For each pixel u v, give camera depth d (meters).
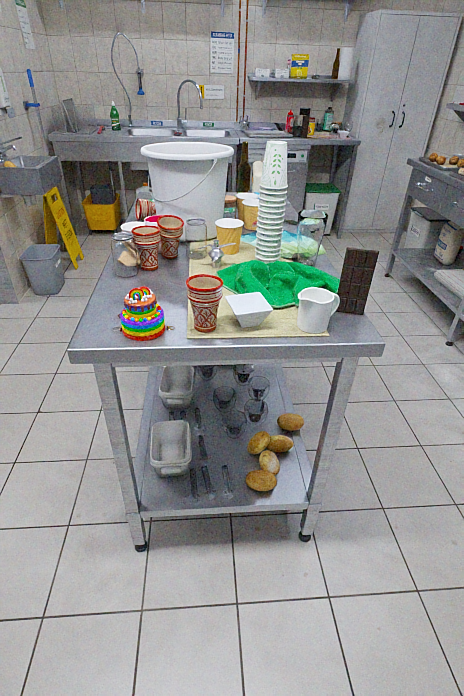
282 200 1.103
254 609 1.249
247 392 1.724
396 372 2.255
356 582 1.323
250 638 1.185
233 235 1.229
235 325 0.925
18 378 2.125
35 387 2.070
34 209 3.086
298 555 1.391
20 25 2.906
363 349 0.892
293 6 3.423
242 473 1.379
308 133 3.669
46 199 2.924
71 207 3.978
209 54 3.574
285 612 1.244
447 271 2.703
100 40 3.458
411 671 1.130
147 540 1.420
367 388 2.134
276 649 1.164
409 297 3.013
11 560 1.351
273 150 1.033
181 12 3.391
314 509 1.308
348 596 1.289
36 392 2.039
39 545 1.395
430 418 1.961
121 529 1.451
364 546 1.424
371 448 1.796
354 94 3.649
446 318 2.770
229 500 1.292
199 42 3.517
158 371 1.826
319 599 1.277
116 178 4.114
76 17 3.358
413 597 1.289
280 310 0.989
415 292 3.089
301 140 3.447
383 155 3.752
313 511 1.315
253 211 1.430
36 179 2.356
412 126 3.626
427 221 3.176
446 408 2.023
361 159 3.758
